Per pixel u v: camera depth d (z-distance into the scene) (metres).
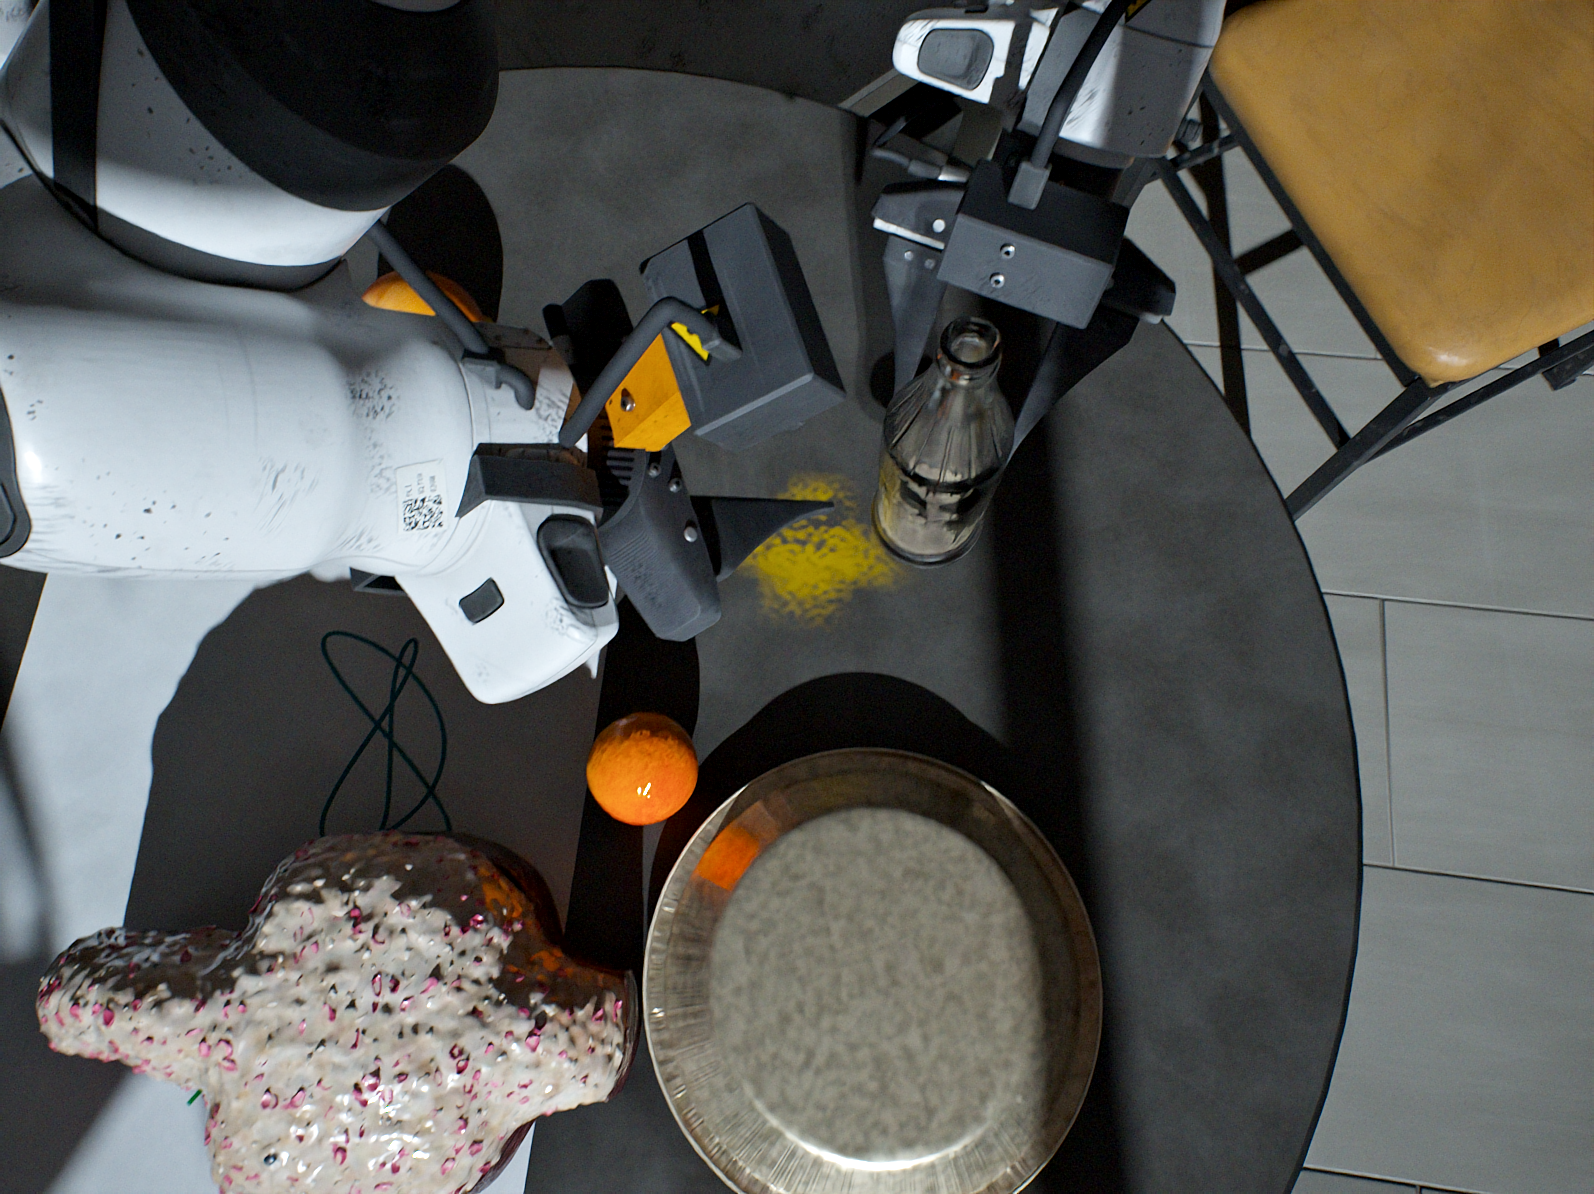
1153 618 0.815
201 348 0.369
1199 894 0.769
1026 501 0.834
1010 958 0.707
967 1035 0.695
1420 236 1.217
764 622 0.807
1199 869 0.773
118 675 0.786
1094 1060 0.720
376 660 0.792
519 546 0.433
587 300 0.533
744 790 0.756
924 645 0.806
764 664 0.799
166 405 0.359
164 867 0.756
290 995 0.612
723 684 0.795
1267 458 1.654
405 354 0.420
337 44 0.343
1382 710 1.567
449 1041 0.618
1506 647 1.594
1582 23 1.275
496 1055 0.625
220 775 0.771
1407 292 1.206
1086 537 0.829
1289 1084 0.742
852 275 0.876
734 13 1.157
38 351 0.344
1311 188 1.242
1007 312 0.872
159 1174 0.714
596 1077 0.653
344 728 0.780
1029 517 0.831
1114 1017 0.748
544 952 0.667
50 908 0.749
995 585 0.818
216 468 0.368
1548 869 1.523
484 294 0.864
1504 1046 1.468
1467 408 1.453
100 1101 0.723
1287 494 1.642
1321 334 1.704
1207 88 1.332
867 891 0.714
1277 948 0.762
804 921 0.709
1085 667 0.805
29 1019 0.734
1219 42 1.287
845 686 0.797
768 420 0.448
